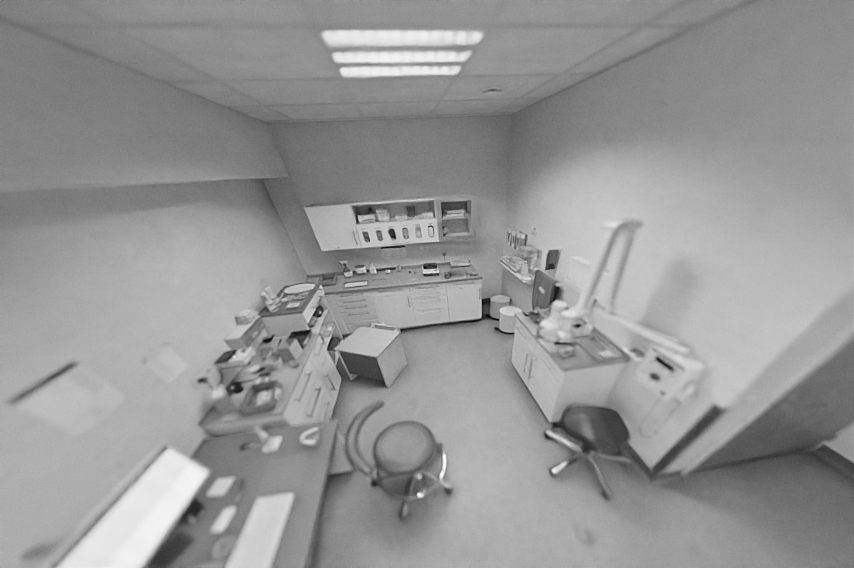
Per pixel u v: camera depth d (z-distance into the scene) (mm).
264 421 1560
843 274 822
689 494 1679
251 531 1090
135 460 1159
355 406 2451
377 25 930
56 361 969
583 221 1950
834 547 1422
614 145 1564
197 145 1509
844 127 772
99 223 1189
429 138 2741
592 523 1570
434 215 3015
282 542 1059
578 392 1902
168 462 967
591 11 921
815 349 1023
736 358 1147
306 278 3417
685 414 1430
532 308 2845
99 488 1023
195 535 1095
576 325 2090
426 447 1548
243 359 1690
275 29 923
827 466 1786
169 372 1382
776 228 951
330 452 1394
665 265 1388
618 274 1414
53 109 875
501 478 1822
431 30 988
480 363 2901
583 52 1263
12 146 763
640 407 1735
